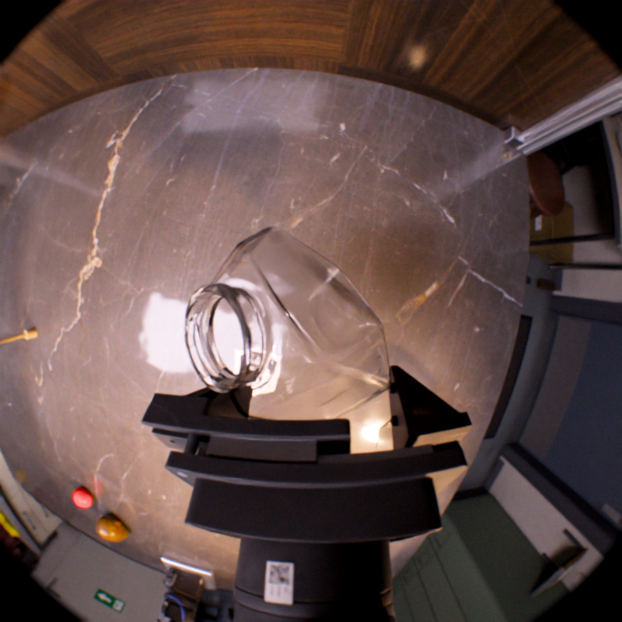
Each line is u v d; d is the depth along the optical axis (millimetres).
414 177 304
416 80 258
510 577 480
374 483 62
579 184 857
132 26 143
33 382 328
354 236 312
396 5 134
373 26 176
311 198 306
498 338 332
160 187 298
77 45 131
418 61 218
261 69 279
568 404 917
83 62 172
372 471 64
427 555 1030
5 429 347
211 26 182
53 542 723
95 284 311
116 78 243
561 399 983
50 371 325
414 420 100
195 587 335
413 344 329
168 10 136
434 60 206
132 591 710
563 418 922
